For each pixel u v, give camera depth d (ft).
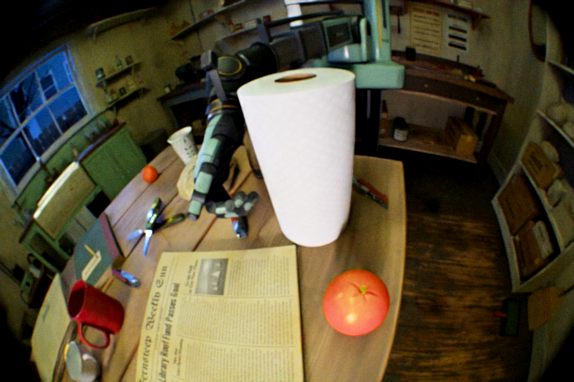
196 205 0.662
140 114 6.198
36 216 1.835
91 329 0.596
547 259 1.080
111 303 0.677
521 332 1.003
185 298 0.795
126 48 4.378
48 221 2.237
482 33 2.227
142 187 1.718
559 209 0.900
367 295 0.516
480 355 1.290
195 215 0.657
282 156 0.590
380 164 1.332
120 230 1.282
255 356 0.580
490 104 2.538
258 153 0.670
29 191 2.037
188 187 1.234
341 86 0.456
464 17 2.245
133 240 1.173
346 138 0.586
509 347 0.991
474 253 2.731
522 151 2.079
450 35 2.949
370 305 0.498
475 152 4.959
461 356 1.486
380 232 0.941
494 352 1.149
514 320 1.298
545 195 1.388
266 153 0.619
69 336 0.446
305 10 4.258
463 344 1.627
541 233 1.353
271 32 5.170
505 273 2.083
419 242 3.340
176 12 4.991
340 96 0.473
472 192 3.824
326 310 0.574
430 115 5.149
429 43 3.520
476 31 2.321
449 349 1.692
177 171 1.777
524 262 1.660
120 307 0.734
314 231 0.859
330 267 0.859
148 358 0.533
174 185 1.599
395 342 2.152
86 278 0.838
